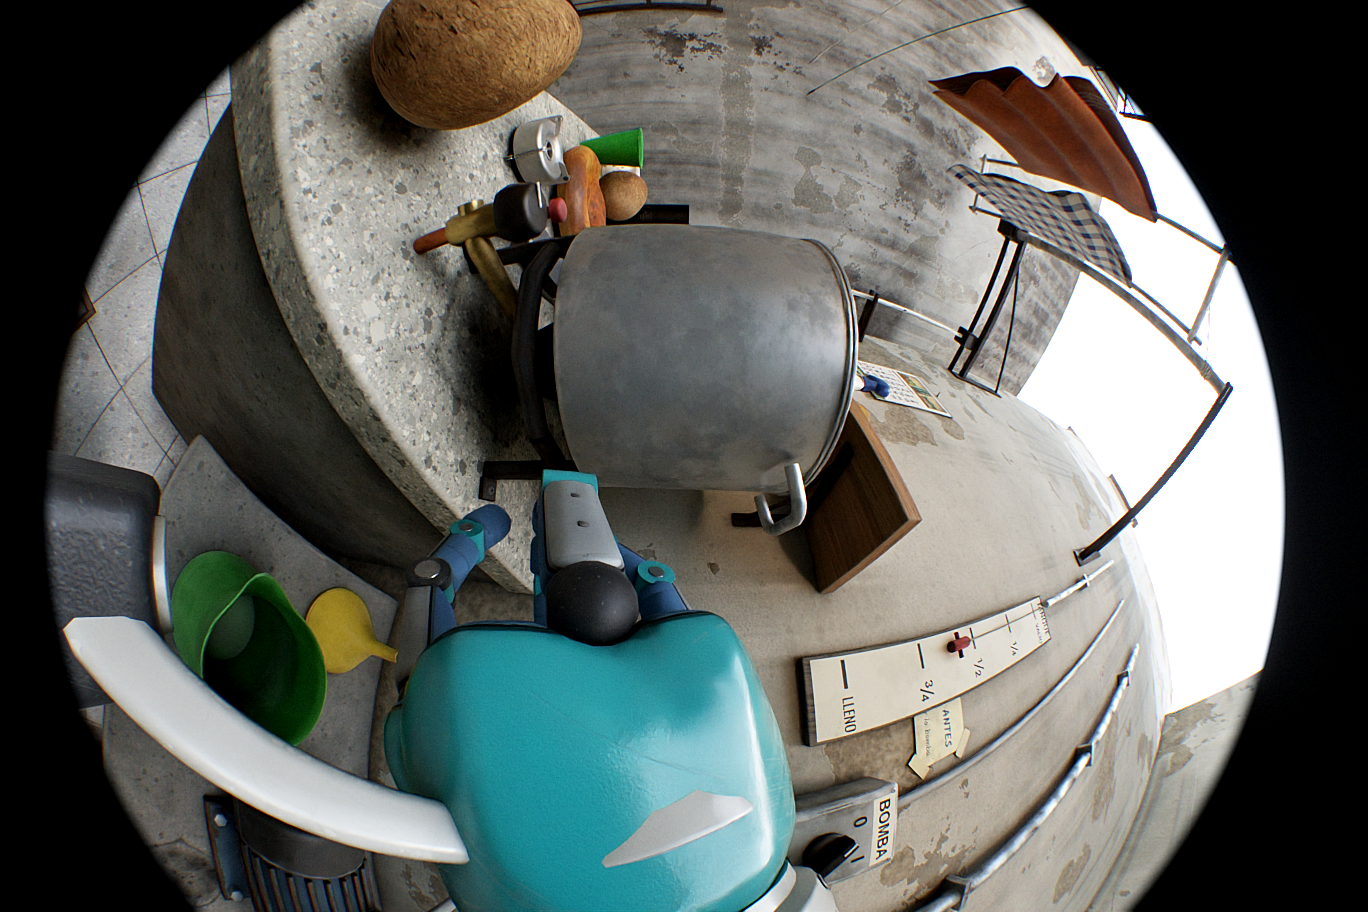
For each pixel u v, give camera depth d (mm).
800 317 133
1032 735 156
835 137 688
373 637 216
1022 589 333
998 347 1510
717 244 132
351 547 315
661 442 177
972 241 887
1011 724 190
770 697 292
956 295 1321
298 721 60
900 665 284
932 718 241
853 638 327
